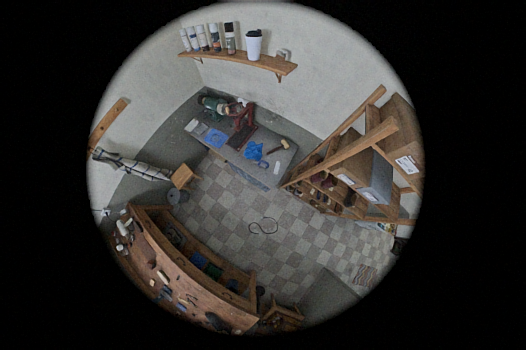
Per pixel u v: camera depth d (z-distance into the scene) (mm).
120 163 582
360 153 475
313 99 571
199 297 562
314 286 1123
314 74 437
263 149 1041
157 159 1005
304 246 1423
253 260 1360
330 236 1456
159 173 1005
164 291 510
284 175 1785
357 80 326
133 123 596
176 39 463
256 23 322
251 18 303
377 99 295
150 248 669
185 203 1606
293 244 1439
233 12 291
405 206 579
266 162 980
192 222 1516
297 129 892
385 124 203
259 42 343
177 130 1071
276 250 1414
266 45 418
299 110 711
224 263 1185
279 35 342
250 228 1520
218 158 1758
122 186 700
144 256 635
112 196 614
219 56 463
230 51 449
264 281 1242
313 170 674
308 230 1504
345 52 263
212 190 1689
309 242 1441
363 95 358
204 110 1208
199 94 1042
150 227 830
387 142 250
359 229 1460
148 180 998
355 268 1216
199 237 1446
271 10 243
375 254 1257
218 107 930
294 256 1375
